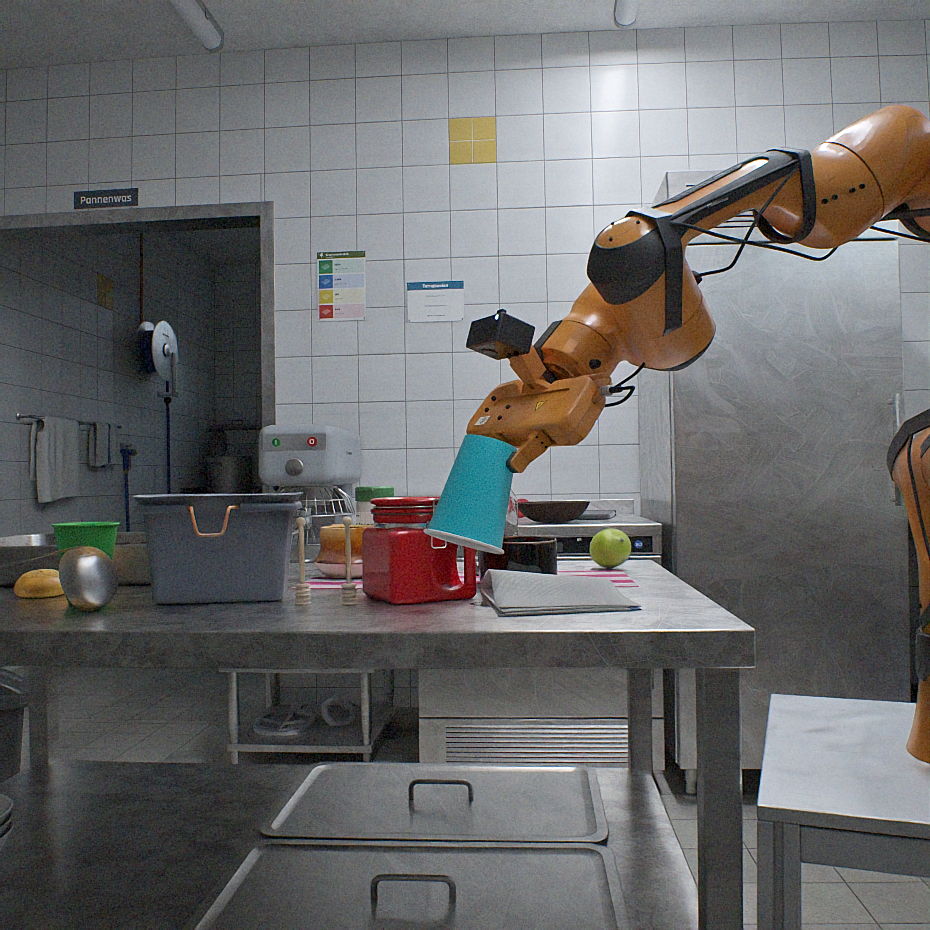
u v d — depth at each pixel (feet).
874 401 8.297
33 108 11.824
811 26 11.054
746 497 8.370
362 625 2.906
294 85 11.549
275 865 3.695
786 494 8.342
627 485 11.111
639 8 10.717
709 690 2.748
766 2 10.577
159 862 3.754
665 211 2.822
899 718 3.487
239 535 3.462
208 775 4.894
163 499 3.378
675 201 2.858
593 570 4.481
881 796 2.648
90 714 12.231
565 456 11.177
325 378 11.433
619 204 11.200
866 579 8.268
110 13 10.549
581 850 3.787
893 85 10.960
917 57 10.944
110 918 3.256
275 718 10.549
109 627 2.923
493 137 11.333
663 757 8.665
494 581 3.429
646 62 11.203
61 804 4.445
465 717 8.875
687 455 8.420
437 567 3.470
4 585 4.125
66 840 3.987
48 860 3.768
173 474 20.344
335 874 3.605
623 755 8.692
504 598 3.307
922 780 2.773
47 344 14.975
